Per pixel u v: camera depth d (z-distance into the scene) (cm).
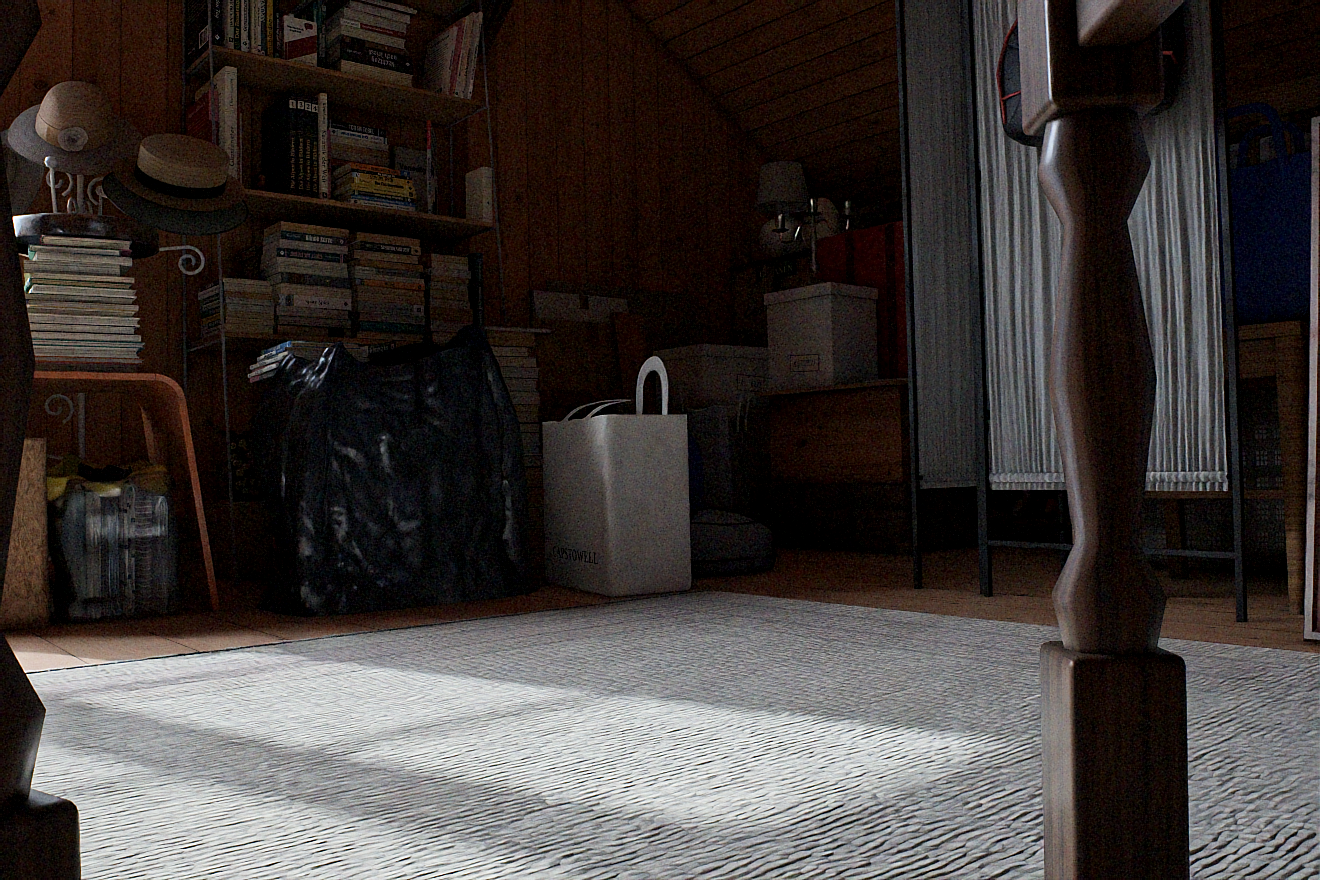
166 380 201.1
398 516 207.6
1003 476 197.7
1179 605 181.6
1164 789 29.0
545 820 78.2
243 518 263.4
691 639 157.4
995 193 199.7
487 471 224.3
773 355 332.3
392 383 210.5
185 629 182.1
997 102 198.6
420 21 327.2
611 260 371.4
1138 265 176.1
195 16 275.6
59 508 259.8
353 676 134.6
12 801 17.9
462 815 79.7
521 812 80.1
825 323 316.3
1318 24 280.5
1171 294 171.8
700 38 379.8
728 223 407.7
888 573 245.9
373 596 201.3
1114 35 28.5
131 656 155.5
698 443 298.1
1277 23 285.2
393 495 207.3
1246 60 299.1
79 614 192.5
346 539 201.7
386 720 110.5
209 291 266.2
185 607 212.0
